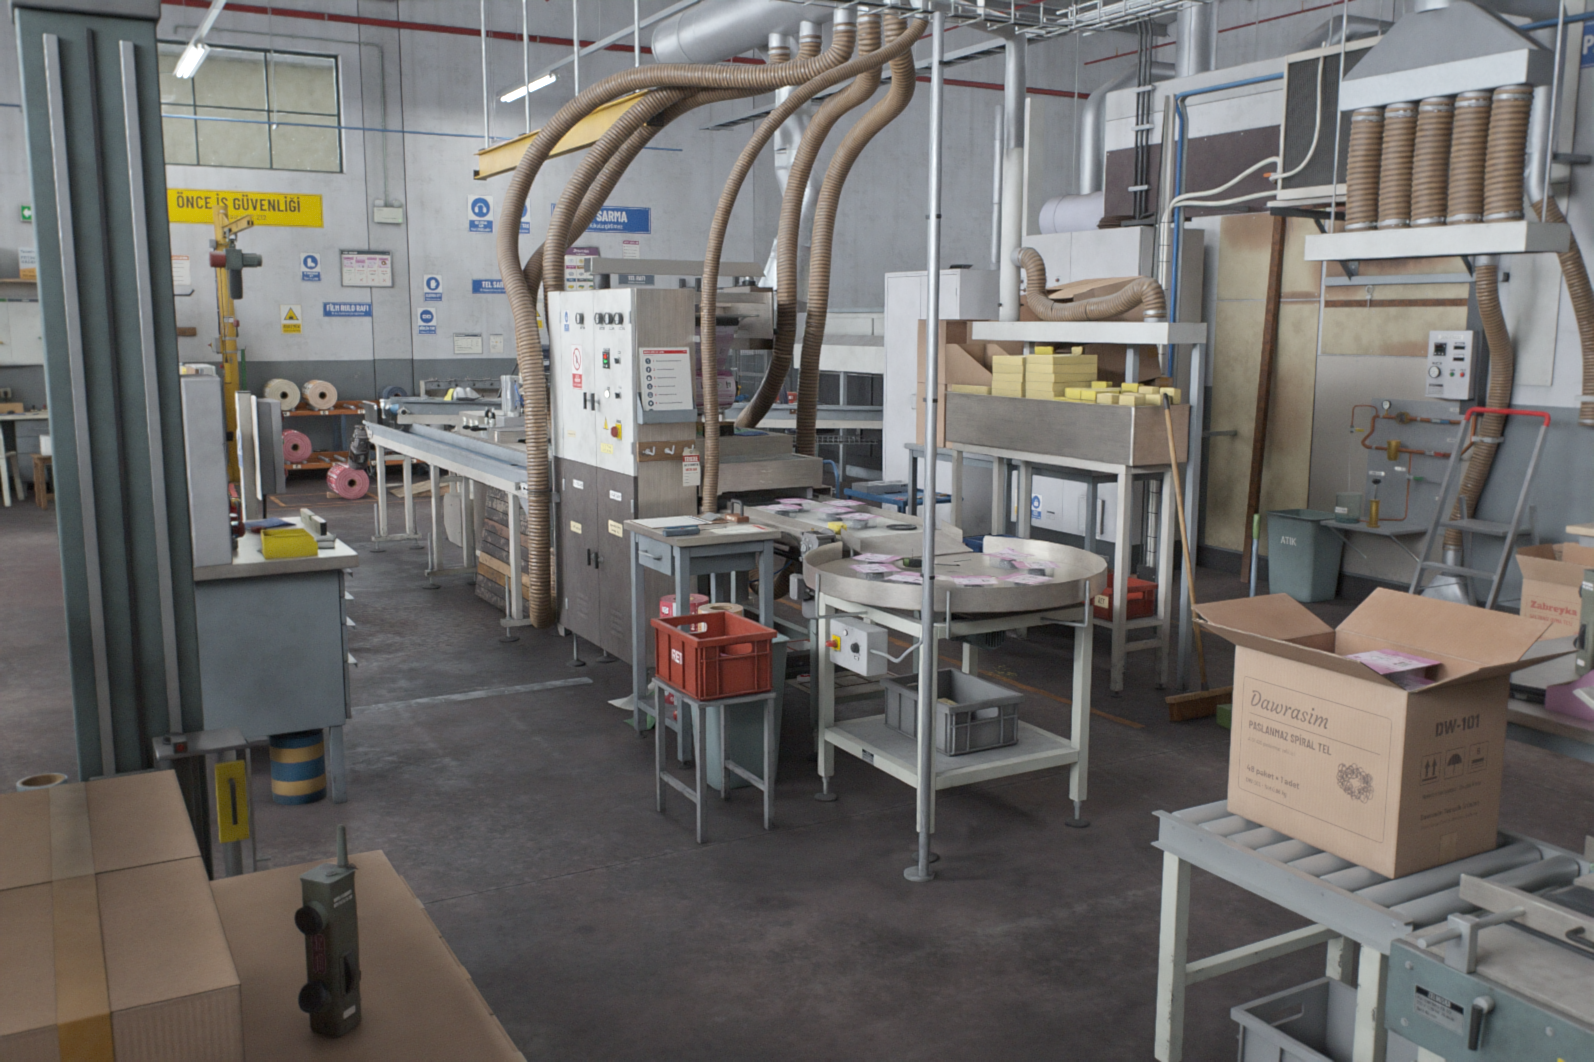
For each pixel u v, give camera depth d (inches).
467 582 331.14
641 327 212.48
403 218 564.79
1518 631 103.56
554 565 260.31
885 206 676.80
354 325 561.13
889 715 179.89
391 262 564.39
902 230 683.53
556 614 253.67
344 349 560.51
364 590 323.32
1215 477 348.57
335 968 78.43
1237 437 341.16
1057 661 257.14
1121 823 174.51
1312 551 307.69
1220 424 345.76
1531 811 178.98
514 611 272.85
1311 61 279.63
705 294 211.00
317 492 505.28
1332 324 313.70
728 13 257.43
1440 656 105.68
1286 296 324.60
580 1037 122.35
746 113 530.76
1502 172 183.61
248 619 172.35
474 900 151.13
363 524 426.93
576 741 208.04
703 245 632.01
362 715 221.50
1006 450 253.66
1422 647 107.20
